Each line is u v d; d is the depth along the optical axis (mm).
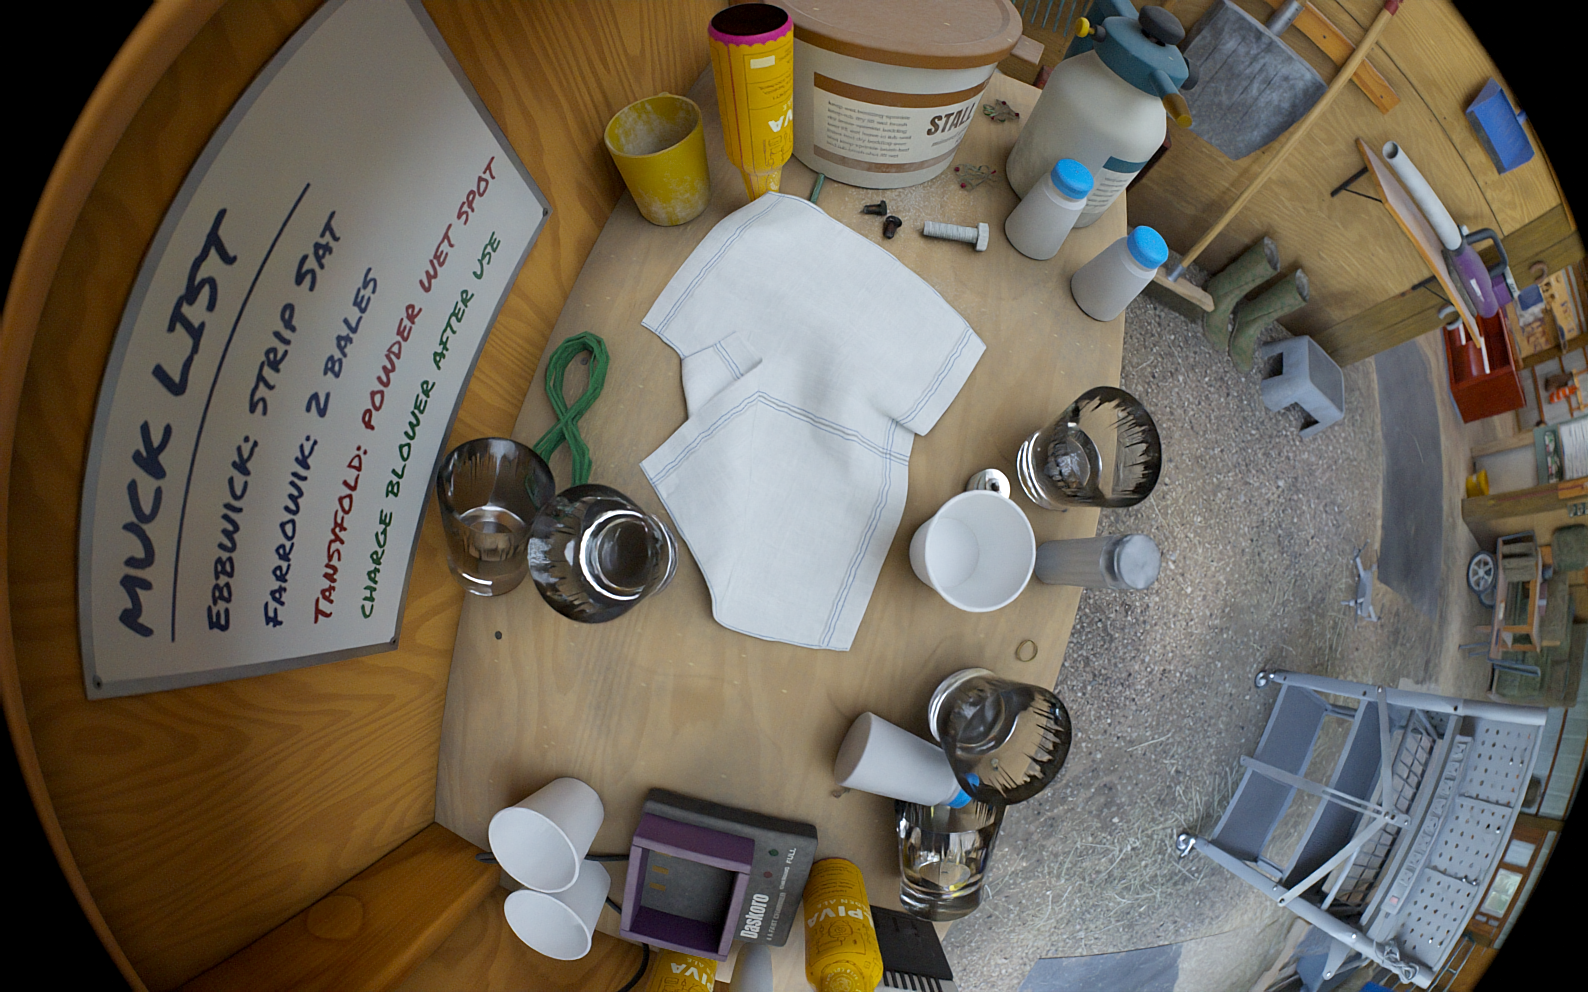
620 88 348
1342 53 290
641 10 300
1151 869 1184
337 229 161
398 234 206
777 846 357
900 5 268
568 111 303
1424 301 699
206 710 124
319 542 215
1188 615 1272
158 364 79
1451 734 383
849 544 413
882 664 406
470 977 236
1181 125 227
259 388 147
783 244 437
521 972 272
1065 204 362
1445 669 1250
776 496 415
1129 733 1235
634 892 309
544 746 394
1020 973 1148
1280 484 1316
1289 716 1105
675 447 411
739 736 399
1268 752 1092
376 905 227
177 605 107
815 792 395
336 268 172
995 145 460
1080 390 432
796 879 354
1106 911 1171
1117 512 1297
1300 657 1259
